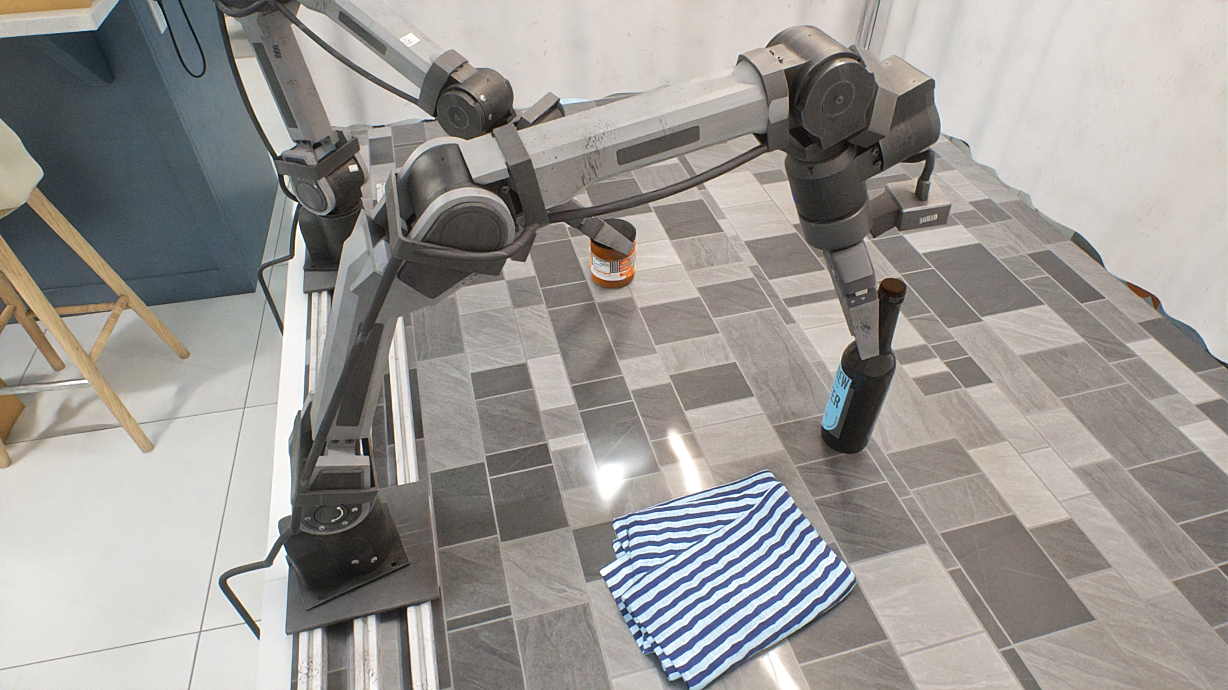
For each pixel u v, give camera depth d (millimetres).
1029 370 935
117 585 1551
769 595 697
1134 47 988
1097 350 960
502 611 711
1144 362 944
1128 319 1003
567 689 658
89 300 2144
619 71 1481
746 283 1065
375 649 665
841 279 630
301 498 581
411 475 802
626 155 506
